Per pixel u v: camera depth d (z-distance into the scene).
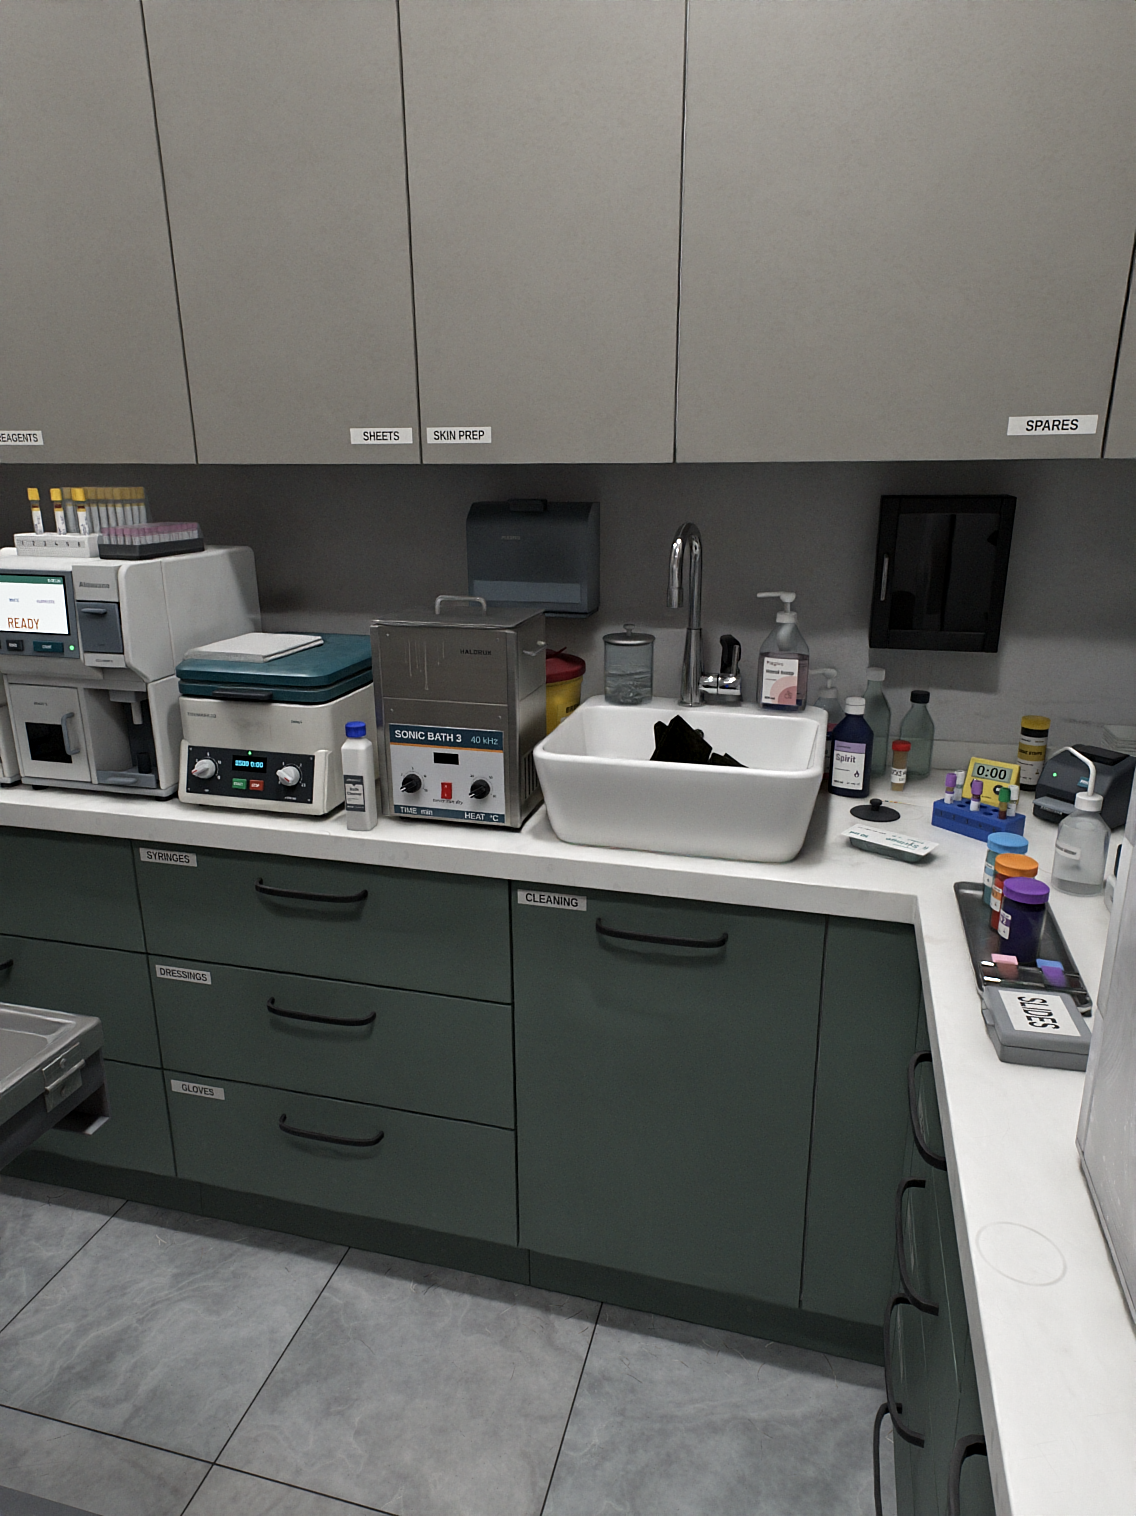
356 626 2.134
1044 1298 0.709
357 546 2.081
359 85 1.489
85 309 1.708
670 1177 1.605
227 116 1.553
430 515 2.019
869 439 1.436
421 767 1.575
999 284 1.341
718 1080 1.531
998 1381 0.647
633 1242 1.661
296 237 1.577
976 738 1.856
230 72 1.534
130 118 1.595
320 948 1.665
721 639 1.865
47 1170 2.088
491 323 1.532
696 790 1.418
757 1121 1.533
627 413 1.515
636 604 1.956
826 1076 1.480
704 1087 1.541
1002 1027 0.977
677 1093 1.558
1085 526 1.710
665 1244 1.645
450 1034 1.643
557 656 1.814
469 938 1.581
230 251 1.612
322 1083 1.746
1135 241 1.303
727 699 1.841
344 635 1.875
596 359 1.506
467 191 1.489
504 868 1.505
